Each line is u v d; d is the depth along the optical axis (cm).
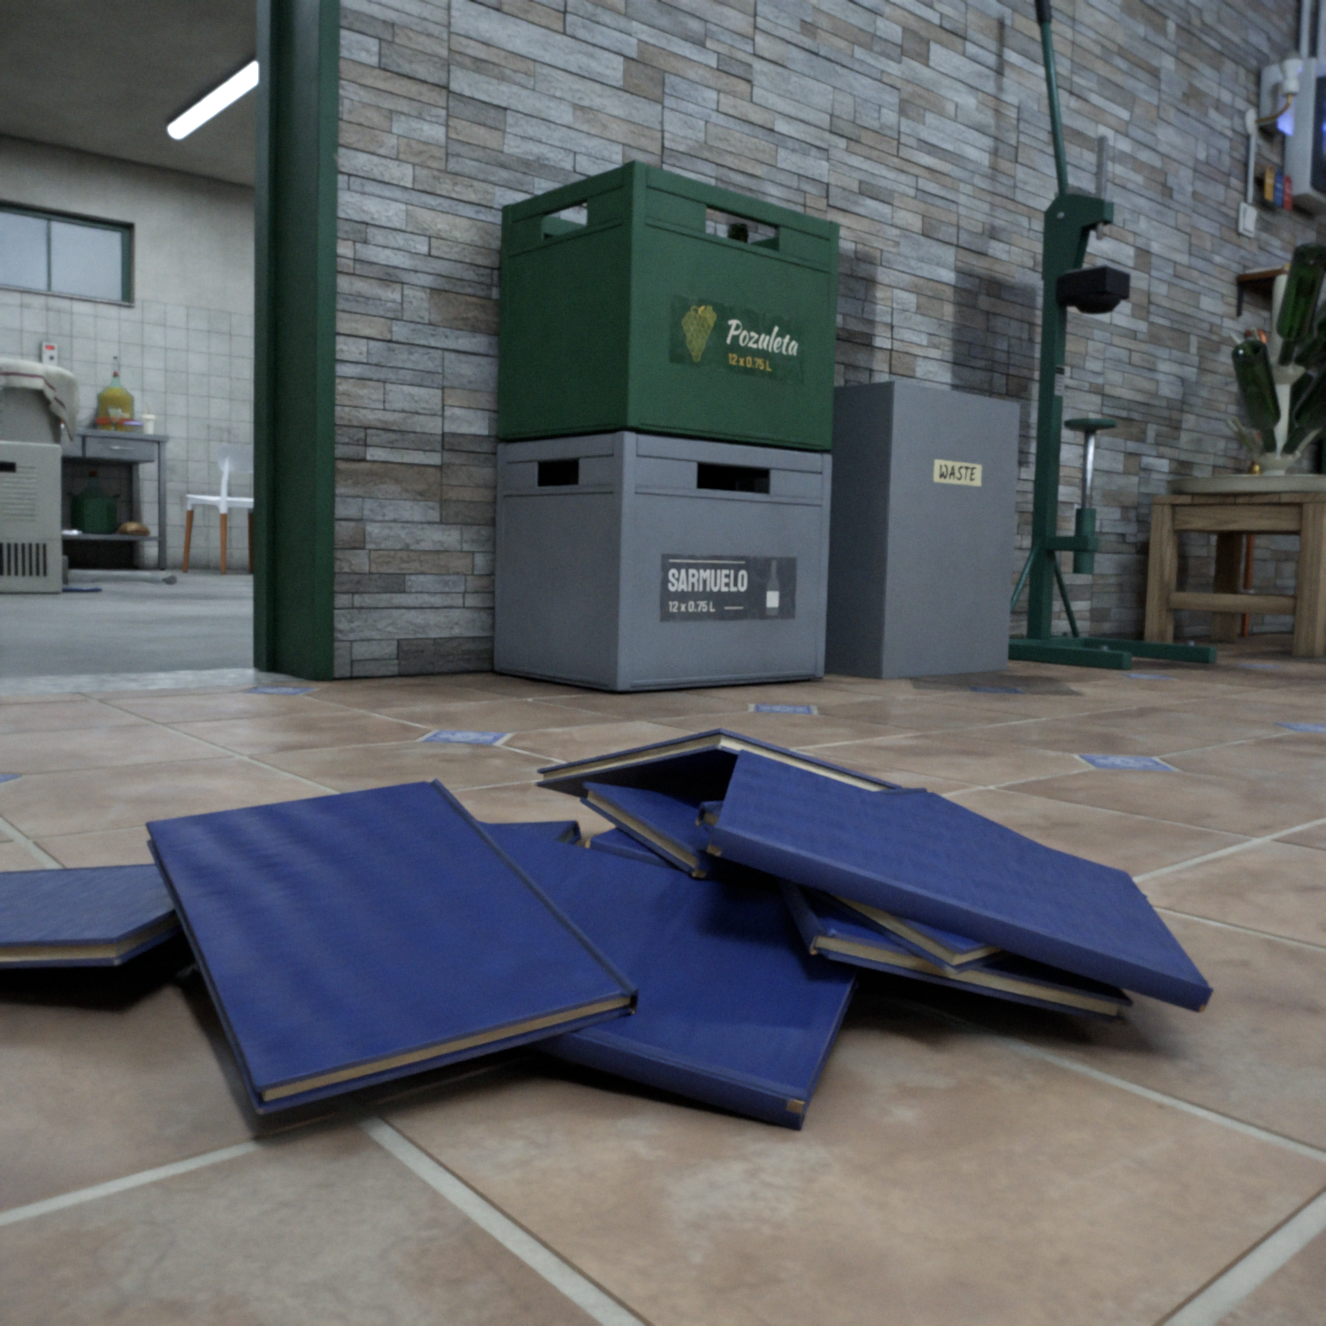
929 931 44.3
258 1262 30.7
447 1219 33.1
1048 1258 31.9
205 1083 41.0
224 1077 41.5
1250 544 336.6
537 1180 35.3
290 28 163.7
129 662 182.9
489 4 173.8
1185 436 318.4
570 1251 31.7
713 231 205.6
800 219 172.3
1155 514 288.0
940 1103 41.1
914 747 120.4
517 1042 40.1
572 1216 33.4
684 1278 30.6
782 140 214.2
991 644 207.2
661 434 160.1
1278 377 280.7
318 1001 39.7
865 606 191.0
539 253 167.4
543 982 41.9
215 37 595.1
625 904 49.7
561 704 146.8
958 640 201.0
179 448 829.5
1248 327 336.6
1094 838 82.0
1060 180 242.2
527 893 47.7
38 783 90.5
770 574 173.9
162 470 764.1
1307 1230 33.6
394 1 164.6
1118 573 301.2
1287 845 81.2
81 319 781.5
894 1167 36.6
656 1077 40.1
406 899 46.4
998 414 203.2
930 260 244.0
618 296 155.0
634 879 51.8
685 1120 39.4
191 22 578.0
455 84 171.5
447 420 175.3
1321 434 375.9
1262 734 136.6
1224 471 334.0
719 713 142.6
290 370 166.8
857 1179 35.8
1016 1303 29.8
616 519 156.3
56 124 724.2
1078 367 282.2
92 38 597.8
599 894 50.3
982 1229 33.2
